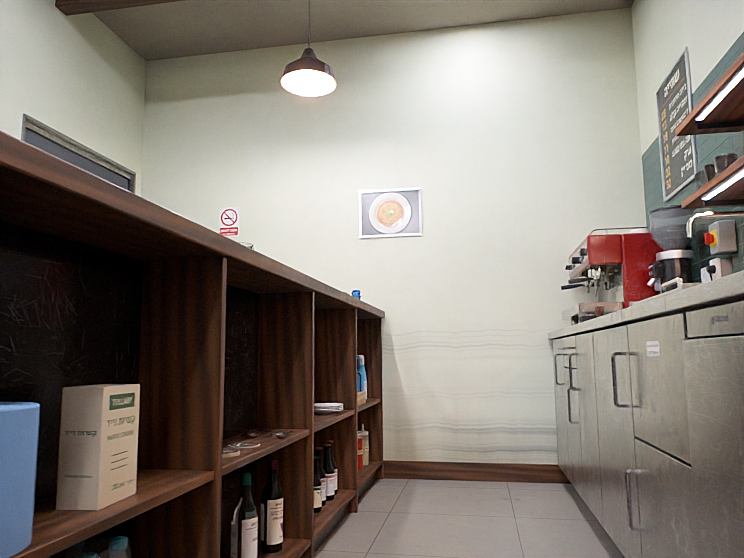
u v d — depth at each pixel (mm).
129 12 3742
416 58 3963
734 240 2330
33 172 792
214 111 4197
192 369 1404
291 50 4144
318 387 2956
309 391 2153
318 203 3964
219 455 1371
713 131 2262
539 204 3690
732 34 2316
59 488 1030
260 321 2222
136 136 4199
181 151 4207
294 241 3963
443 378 3667
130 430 1130
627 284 2853
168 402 1405
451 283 3731
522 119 3777
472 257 3727
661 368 1442
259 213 4035
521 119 3778
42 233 1127
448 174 3823
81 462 1031
